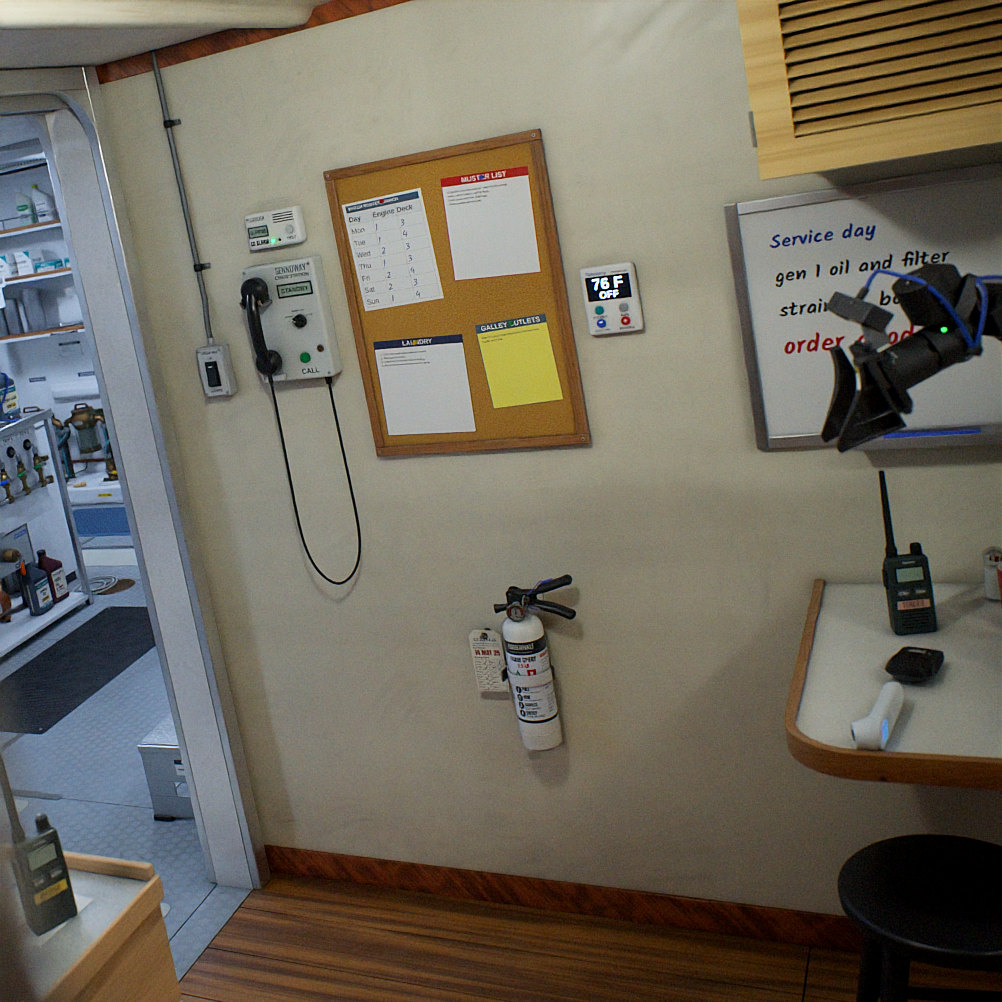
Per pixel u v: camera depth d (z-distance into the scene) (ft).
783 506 7.210
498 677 8.309
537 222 7.479
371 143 7.931
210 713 9.380
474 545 8.248
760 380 7.057
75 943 5.124
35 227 22.388
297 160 8.216
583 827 8.347
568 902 8.512
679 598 7.646
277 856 9.697
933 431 6.676
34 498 16.783
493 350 7.807
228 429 8.999
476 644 8.334
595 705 8.093
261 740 9.533
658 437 7.473
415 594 8.559
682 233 7.126
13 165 20.100
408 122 7.776
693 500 7.460
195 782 9.620
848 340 6.791
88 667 14.866
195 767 9.583
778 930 7.814
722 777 7.783
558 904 8.554
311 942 8.788
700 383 7.276
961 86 5.195
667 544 7.602
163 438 8.986
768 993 7.412
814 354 6.893
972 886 5.822
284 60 8.091
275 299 8.362
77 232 8.922
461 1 7.433
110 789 11.695
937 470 6.765
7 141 13.171
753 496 7.281
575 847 8.413
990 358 6.477
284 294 8.316
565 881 8.514
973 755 5.198
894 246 6.573
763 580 7.368
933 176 6.394
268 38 8.082
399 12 7.637
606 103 7.162
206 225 8.681
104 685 14.235
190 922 9.324
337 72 7.930
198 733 9.486
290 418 8.718
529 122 7.405
